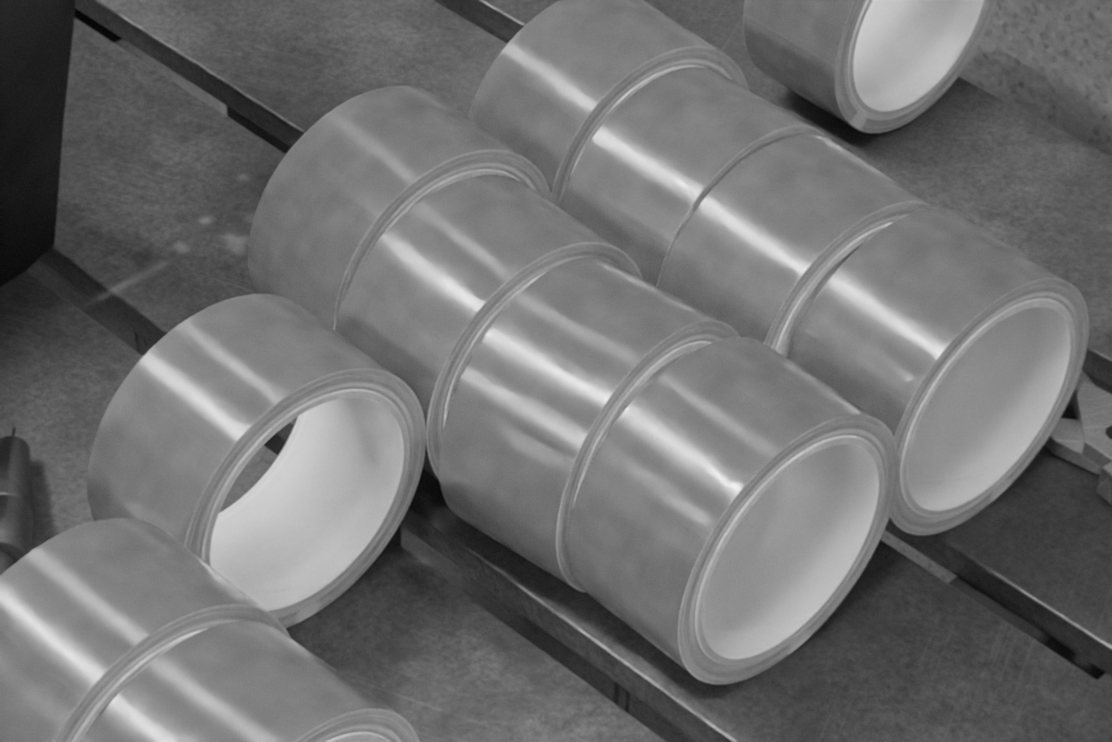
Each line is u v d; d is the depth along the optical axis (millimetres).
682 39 982
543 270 885
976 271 880
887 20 1128
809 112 1112
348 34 1148
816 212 904
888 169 1084
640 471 828
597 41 977
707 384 836
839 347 883
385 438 887
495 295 875
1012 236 1053
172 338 850
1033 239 1052
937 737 858
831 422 827
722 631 874
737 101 951
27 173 989
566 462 842
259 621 785
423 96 957
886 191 915
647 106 948
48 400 970
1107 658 893
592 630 890
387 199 912
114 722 735
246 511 913
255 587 884
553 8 992
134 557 777
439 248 889
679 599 820
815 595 883
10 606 764
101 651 749
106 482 851
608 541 837
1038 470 953
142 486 839
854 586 908
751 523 903
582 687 871
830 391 848
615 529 833
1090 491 945
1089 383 968
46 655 753
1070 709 868
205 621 766
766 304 898
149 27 1149
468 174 929
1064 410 977
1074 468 954
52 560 772
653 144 938
